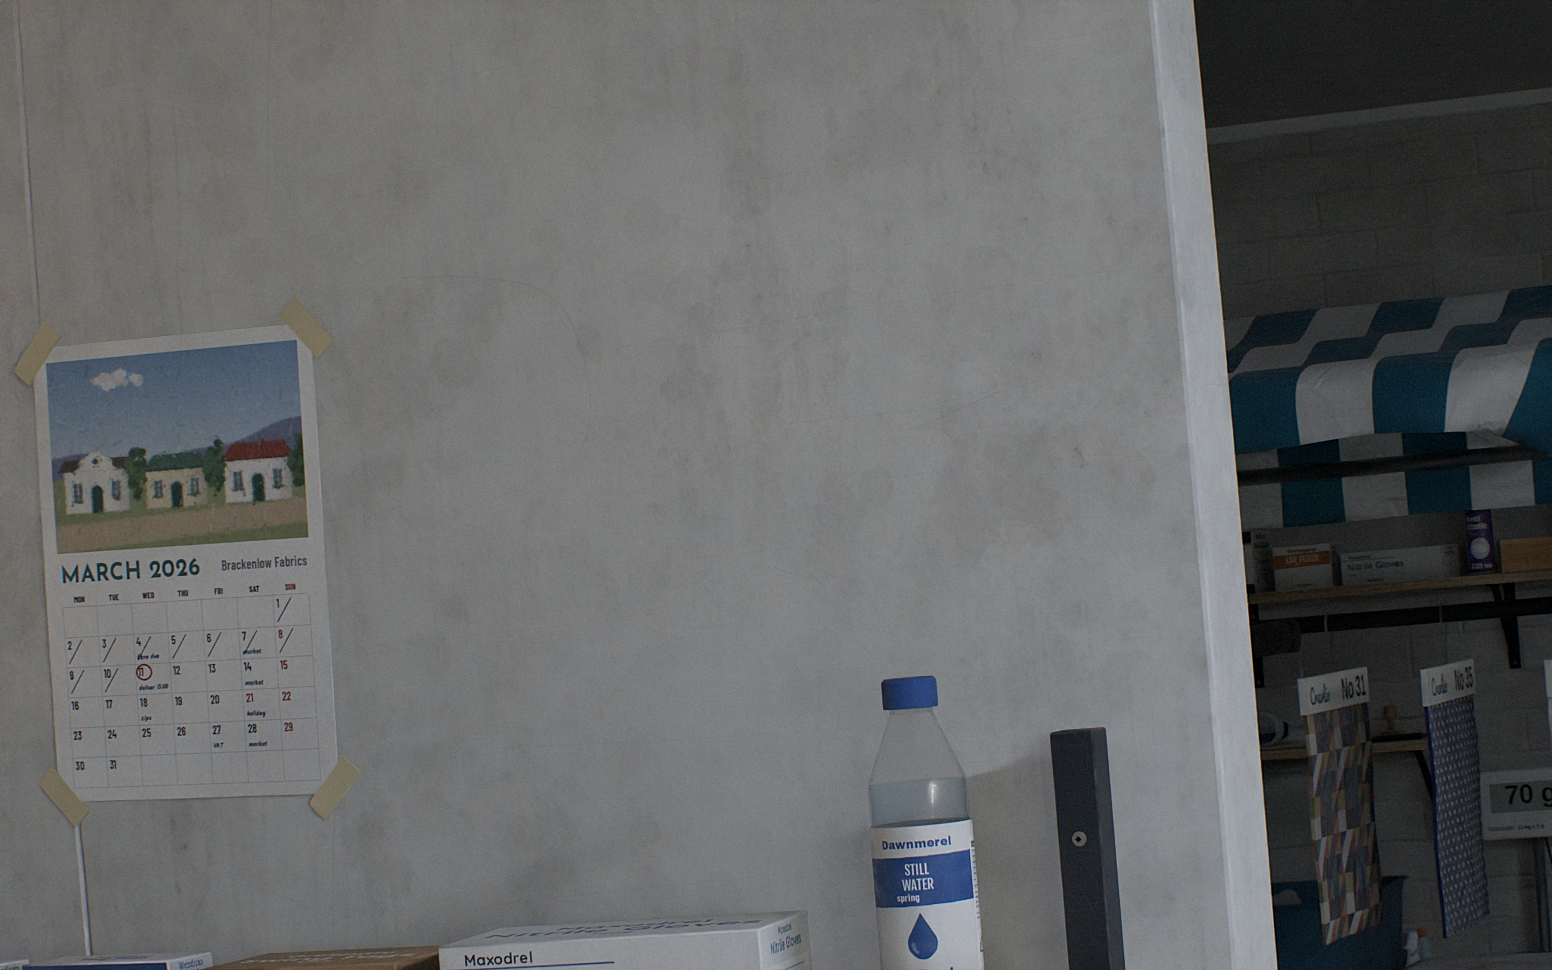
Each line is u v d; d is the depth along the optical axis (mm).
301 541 2801
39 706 2890
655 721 2697
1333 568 7958
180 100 2839
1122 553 2567
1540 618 7919
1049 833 2588
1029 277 2591
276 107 2808
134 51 2854
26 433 2892
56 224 2881
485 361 2745
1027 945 2594
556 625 2725
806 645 2653
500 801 2743
